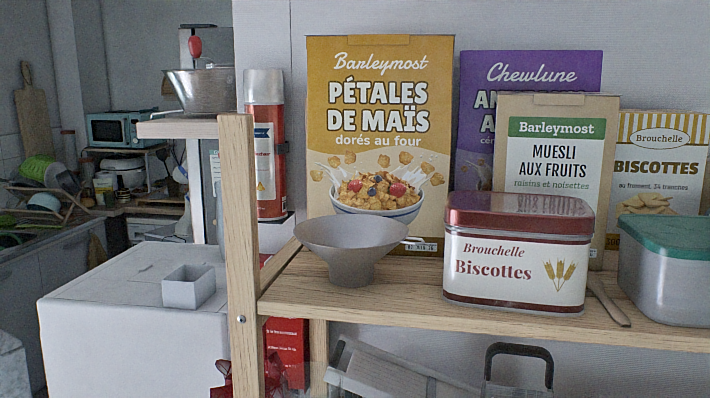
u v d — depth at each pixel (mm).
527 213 530
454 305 563
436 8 809
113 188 3776
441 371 945
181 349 1094
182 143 4141
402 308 556
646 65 775
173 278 1138
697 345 498
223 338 1073
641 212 716
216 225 2147
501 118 644
